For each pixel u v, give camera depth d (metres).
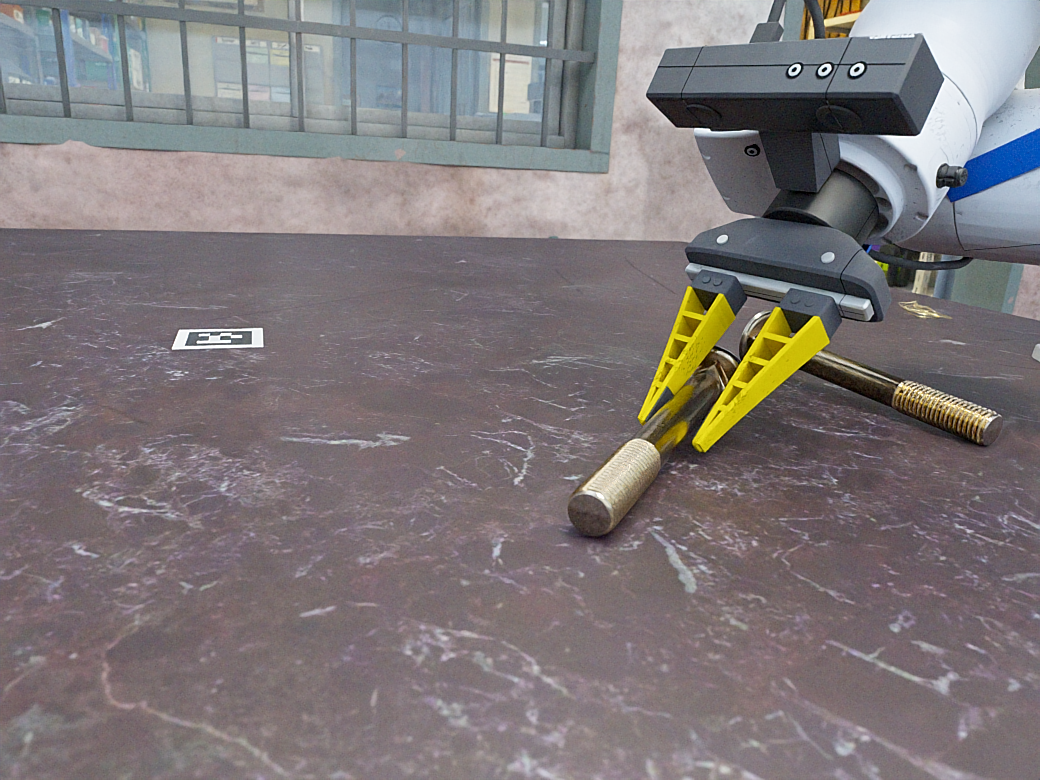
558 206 1.879
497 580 0.235
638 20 1.803
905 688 0.196
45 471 0.293
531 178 1.838
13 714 0.169
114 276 0.710
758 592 0.237
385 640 0.203
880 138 0.337
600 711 0.181
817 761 0.170
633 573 0.244
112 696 0.177
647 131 1.897
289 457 0.319
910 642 0.216
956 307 0.814
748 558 0.258
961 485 0.331
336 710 0.177
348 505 0.279
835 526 0.285
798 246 0.348
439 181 1.774
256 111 1.699
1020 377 0.527
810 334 0.332
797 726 0.180
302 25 1.590
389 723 0.174
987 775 0.168
